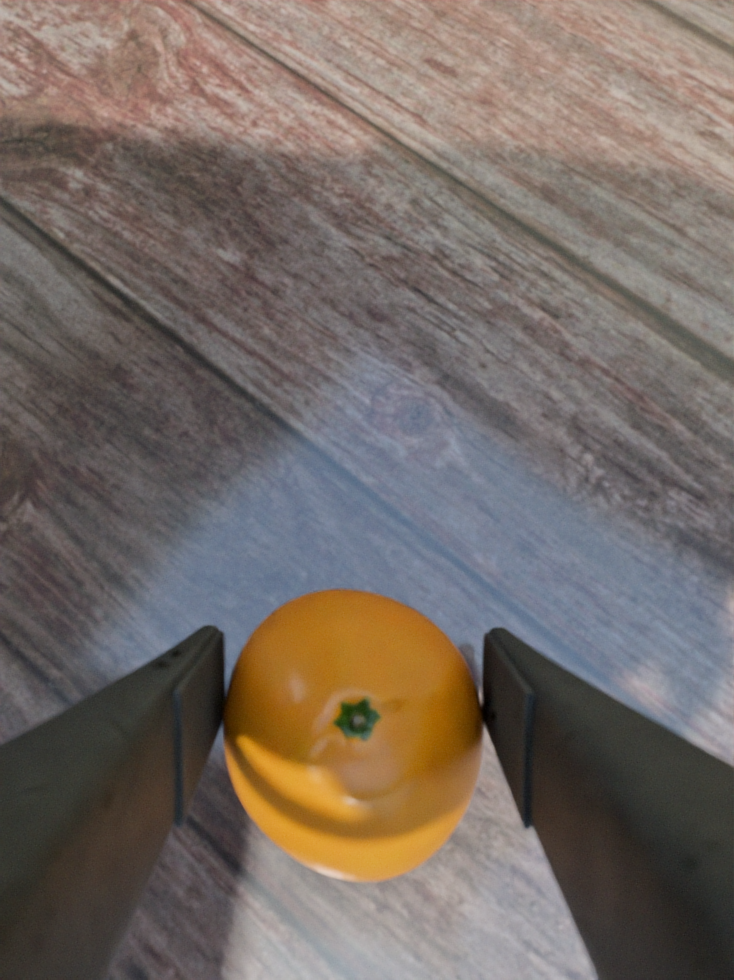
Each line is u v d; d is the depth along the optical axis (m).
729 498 0.173
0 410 0.187
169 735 0.103
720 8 0.210
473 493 0.176
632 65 0.206
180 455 0.182
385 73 0.209
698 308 0.186
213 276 0.194
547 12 0.212
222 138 0.205
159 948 0.154
